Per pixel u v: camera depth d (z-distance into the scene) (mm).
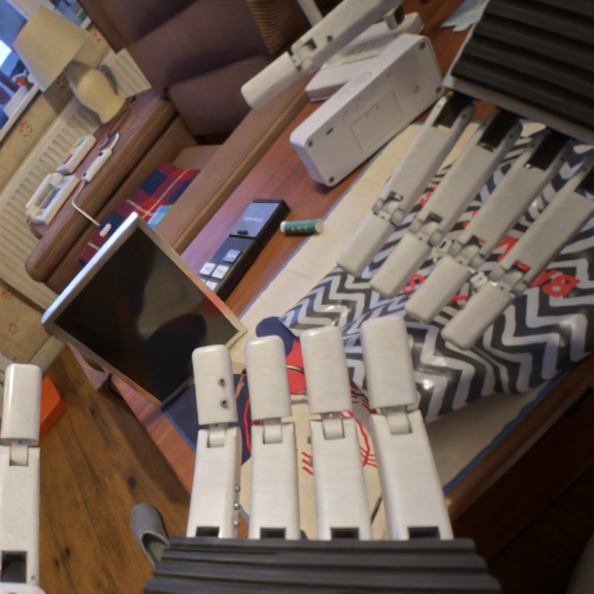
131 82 1535
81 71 1320
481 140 127
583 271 194
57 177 1441
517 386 206
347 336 292
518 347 214
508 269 135
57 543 1496
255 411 137
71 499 1558
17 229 1770
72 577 1346
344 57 450
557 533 486
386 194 160
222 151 655
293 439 128
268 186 505
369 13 137
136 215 340
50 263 1250
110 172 1150
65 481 1644
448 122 134
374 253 170
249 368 139
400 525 94
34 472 136
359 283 334
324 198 415
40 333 2181
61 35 1196
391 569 74
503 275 136
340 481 110
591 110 92
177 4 709
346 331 302
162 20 793
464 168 133
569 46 90
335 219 390
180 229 650
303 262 402
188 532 127
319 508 109
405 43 310
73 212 1200
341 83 438
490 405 218
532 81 102
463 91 121
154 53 908
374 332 116
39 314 2125
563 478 411
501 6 98
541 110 104
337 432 122
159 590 90
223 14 639
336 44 152
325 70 471
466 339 146
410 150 147
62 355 2203
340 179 401
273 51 616
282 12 571
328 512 106
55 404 1872
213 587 85
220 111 890
